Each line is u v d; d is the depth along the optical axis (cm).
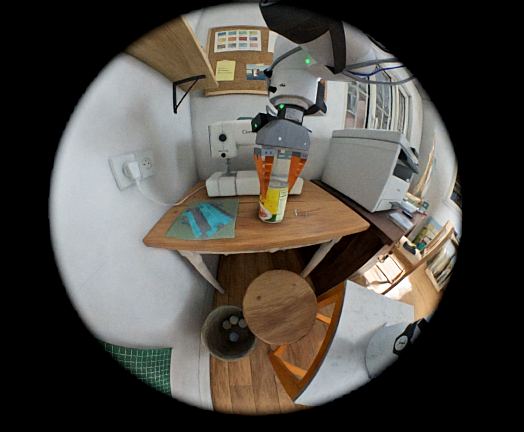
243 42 17.7
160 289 22.0
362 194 34.7
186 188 47.0
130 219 16.9
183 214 29.6
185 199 38.3
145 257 20.0
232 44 18.0
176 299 27.6
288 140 16.1
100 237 8.3
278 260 92.8
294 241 23.2
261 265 88.5
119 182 13.0
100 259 7.2
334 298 26.1
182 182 43.1
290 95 10.6
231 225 26.4
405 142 13.4
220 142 31.3
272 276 39.3
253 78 32.6
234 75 30.8
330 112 43.9
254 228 25.9
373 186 28.8
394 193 26.5
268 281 37.4
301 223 27.5
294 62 6.9
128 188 16.2
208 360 23.6
